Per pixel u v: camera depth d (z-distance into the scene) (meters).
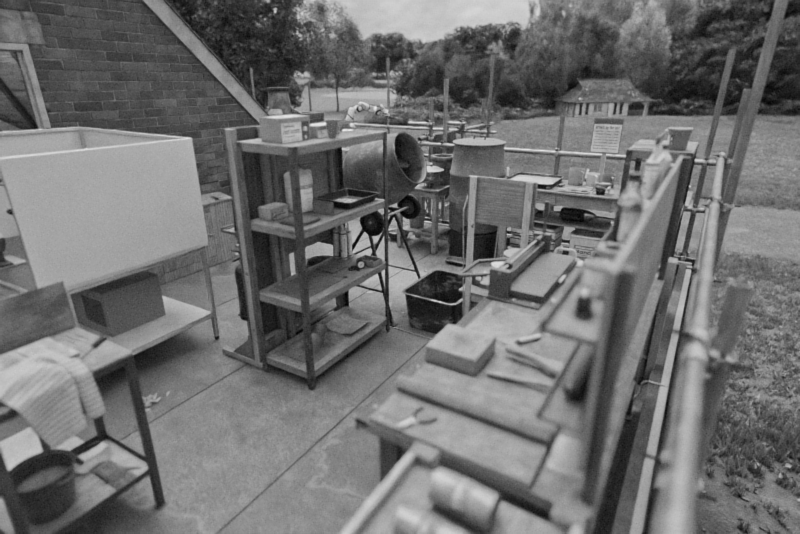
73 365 1.860
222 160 5.221
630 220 1.562
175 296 4.446
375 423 1.507
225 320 4.008
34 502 1.923
